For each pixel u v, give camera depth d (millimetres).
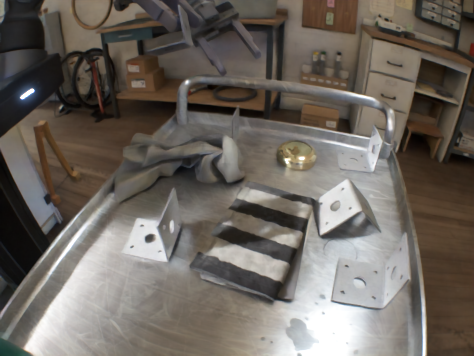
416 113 1878
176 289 277
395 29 1429
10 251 598
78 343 211
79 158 1913
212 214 367
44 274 270
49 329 216
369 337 221
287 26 2049
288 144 466
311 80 2202
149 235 337
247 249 306
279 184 415
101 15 2388
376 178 424
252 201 369
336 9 1812
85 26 2389
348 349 214
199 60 2470
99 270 289
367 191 399
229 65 2422
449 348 739
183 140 519
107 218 358
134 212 369
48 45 2641
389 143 455
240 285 270
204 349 223
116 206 377
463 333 772
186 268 299
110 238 330
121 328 234
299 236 318
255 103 2072
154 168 416
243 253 302
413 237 294
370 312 244
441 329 827
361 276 278
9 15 341
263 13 1587
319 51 2099
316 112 2066
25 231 674
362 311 246
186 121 571
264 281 272
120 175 414
